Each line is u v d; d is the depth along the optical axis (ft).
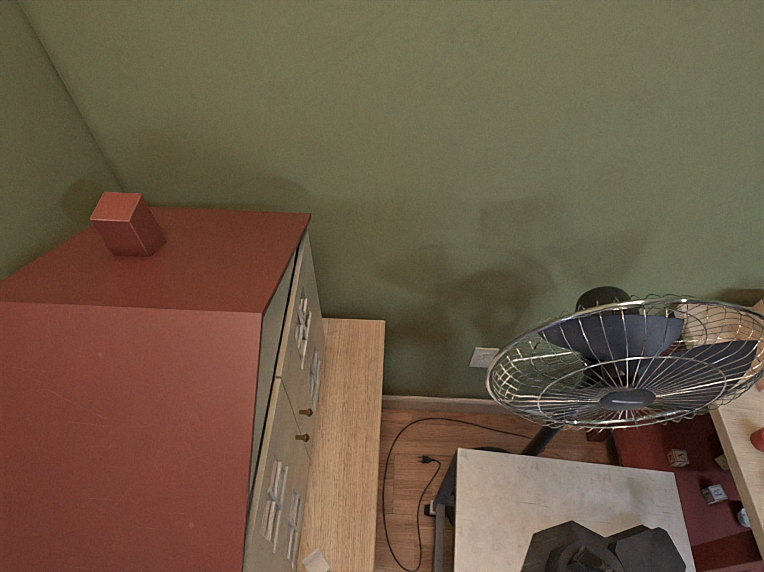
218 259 2.173
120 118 2.662
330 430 3.411
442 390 5.404
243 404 1.731
